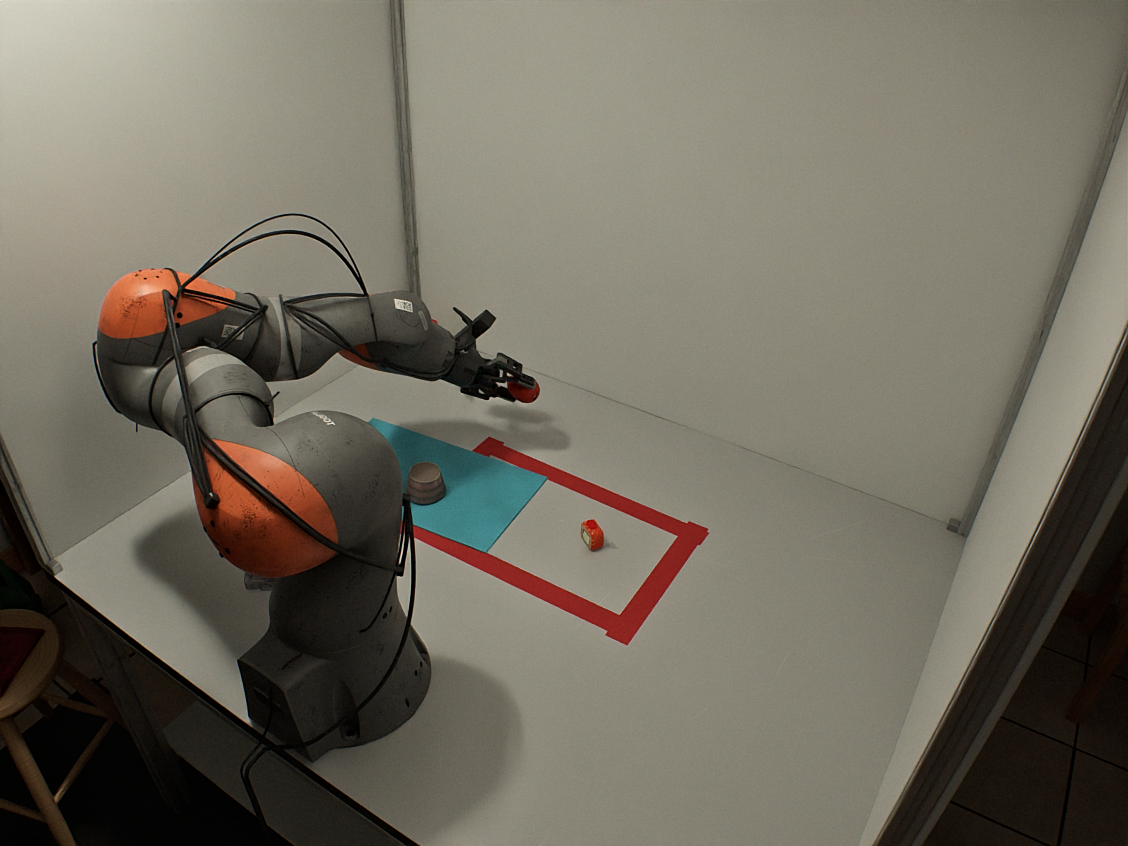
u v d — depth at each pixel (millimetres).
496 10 1513
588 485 1588
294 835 1553
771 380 1584
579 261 1694
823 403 1546
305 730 1069
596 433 1724
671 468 1636
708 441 1712
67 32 1106
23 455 1274
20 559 2371
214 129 1377
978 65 1133
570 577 1392
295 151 1545
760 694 1207
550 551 1441
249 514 892
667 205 1524
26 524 1296
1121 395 330
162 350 1160
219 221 1453
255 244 1541
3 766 1870
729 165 1420
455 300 1940
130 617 1287
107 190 1250
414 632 1211
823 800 1068
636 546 1456
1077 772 1936
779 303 1497
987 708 443
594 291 1711
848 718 1173
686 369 1680
